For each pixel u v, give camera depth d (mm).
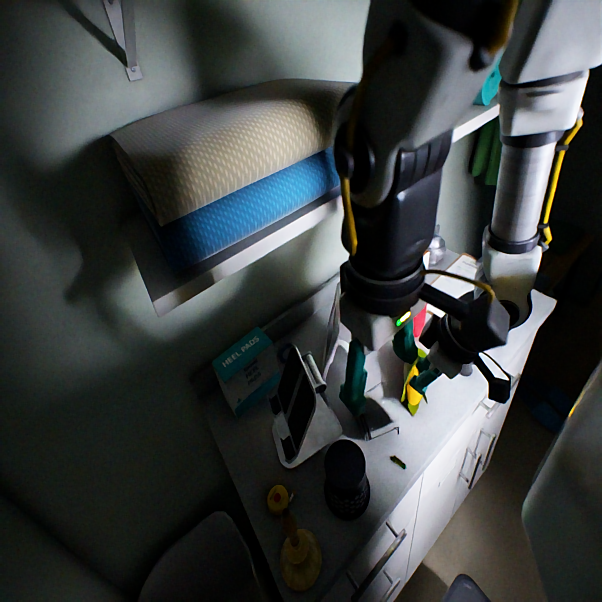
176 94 599
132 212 625
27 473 680
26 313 577
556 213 2002
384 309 238
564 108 259
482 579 1209
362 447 699
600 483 168
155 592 955
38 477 697
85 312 637
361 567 710
